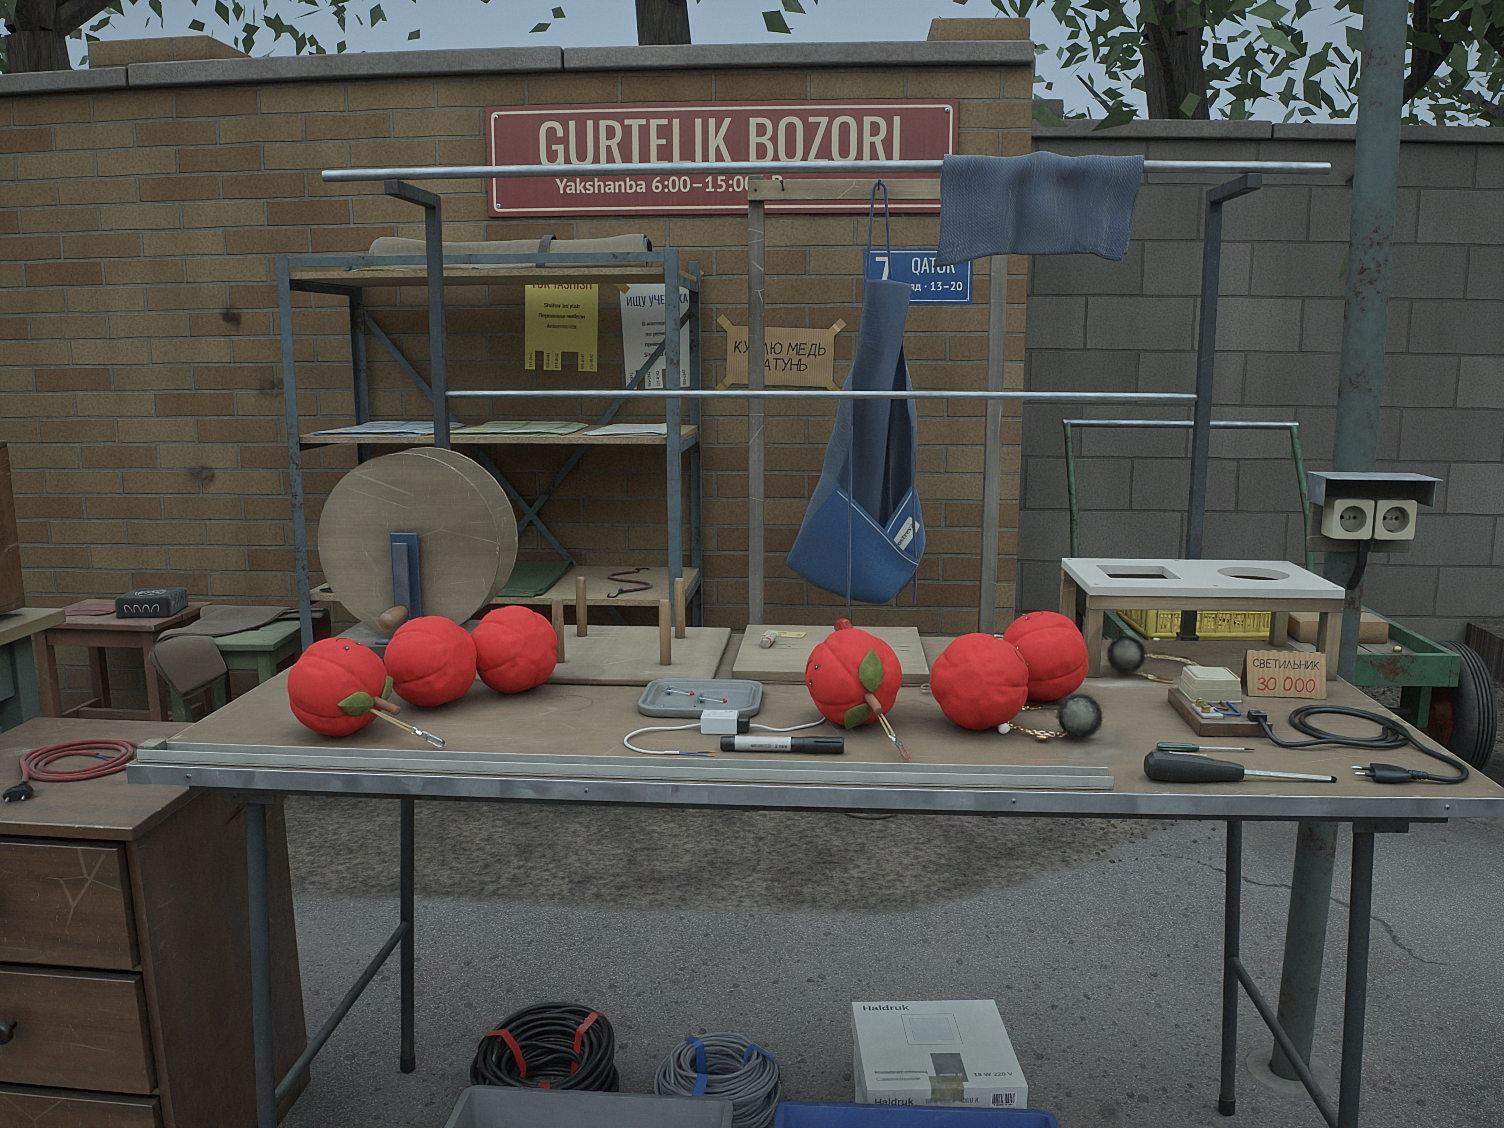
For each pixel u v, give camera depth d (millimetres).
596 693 1513
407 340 3349
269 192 3298
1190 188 4198
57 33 5727
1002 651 1328
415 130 3237
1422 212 4152
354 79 3223
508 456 3391
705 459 3352
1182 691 1446
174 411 3437
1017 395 1742
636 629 1803
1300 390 4302
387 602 1696
